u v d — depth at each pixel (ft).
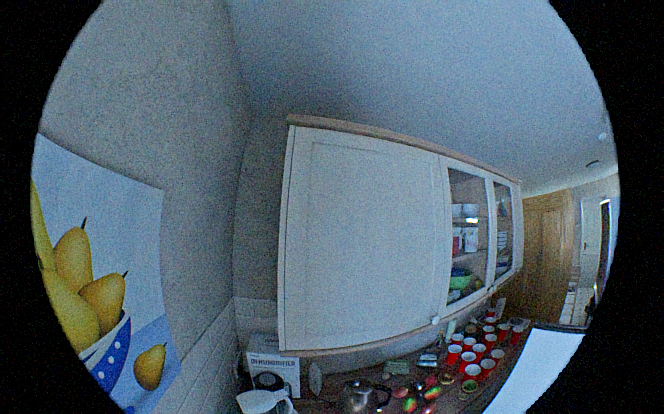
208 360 0.926
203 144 1.273
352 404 1.035
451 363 1.640
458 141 2.997
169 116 0.736
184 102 0.853
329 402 1.326
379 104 2.358
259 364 1.471
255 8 0.884
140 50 0.289
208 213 1.503
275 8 0.924
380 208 1.715
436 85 1.726
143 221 0.564
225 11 0.796
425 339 2.519
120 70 0.234
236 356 1.651
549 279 1.353
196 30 0.620
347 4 0.902
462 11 0.605
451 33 0.914
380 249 1.636
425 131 2.898
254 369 1.431
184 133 0.953
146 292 0.492
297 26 1.161
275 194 2.542
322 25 1.157
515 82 1.028
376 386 1.206
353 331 1.417
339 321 1.418
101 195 0.282
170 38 0.443
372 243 1.631
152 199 0.642
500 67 0.979
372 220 1.674
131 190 0.474
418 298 1.620
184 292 0.943
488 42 0.773
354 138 1.787
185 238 1.069
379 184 1.763
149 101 0.518
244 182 2.476
